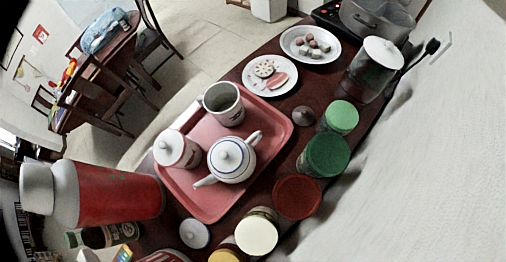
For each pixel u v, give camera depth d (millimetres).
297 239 302
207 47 1617
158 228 355
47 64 665
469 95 98
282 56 493
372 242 123
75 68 750
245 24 1713
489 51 64
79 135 1376
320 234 237
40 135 771
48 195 76
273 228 243
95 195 164
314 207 235
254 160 346
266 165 380
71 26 743
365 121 429
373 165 262
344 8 421
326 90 456
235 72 478
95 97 776
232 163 309
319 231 250
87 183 155
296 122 422
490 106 62
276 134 421
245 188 366
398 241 96
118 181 234
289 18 1736
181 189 383
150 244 340
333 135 264
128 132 1265
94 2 823
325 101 447
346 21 446
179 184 388
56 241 829
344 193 290
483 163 56
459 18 155
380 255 101
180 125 434
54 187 93
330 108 320
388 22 341
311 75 471
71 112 641
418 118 204
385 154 245
